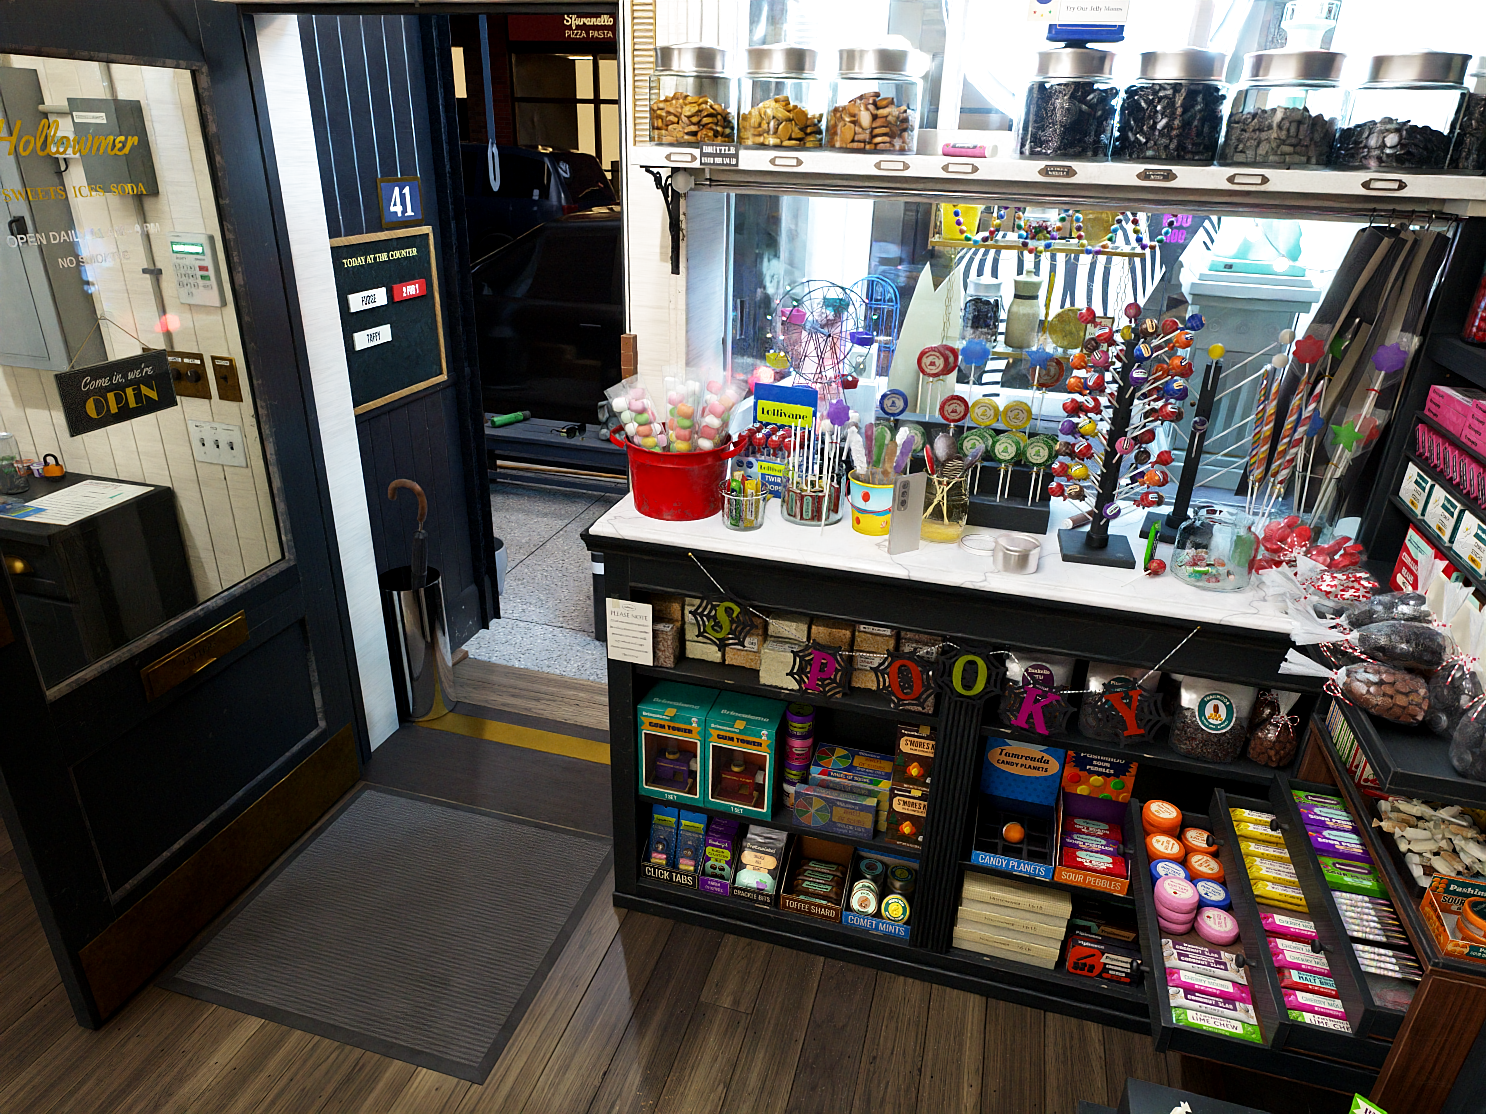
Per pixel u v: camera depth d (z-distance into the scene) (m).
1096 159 1.686
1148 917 1.542
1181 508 1.945
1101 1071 2.015
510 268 5.735
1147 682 1.862
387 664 2.973
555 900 2.408
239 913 2.338
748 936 2.314
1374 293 1.639
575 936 2.310
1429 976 1.190
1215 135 1.522
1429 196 1.411
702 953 2.274
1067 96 1.524
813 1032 2.082
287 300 2.328
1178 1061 2.043
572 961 2.241
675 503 1.943
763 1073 1.988
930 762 2.030
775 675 2.049
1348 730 1.560
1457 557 1.449
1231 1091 1.845
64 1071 1.945
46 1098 1.891
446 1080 1.952
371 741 2.947
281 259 2.287
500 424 4.917
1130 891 2.024
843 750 2.219
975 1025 2.111
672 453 1.884
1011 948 2.161
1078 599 1.726
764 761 2.292
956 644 1.868
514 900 2.404
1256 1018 1.427
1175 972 1.466
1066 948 2.162
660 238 1.958
